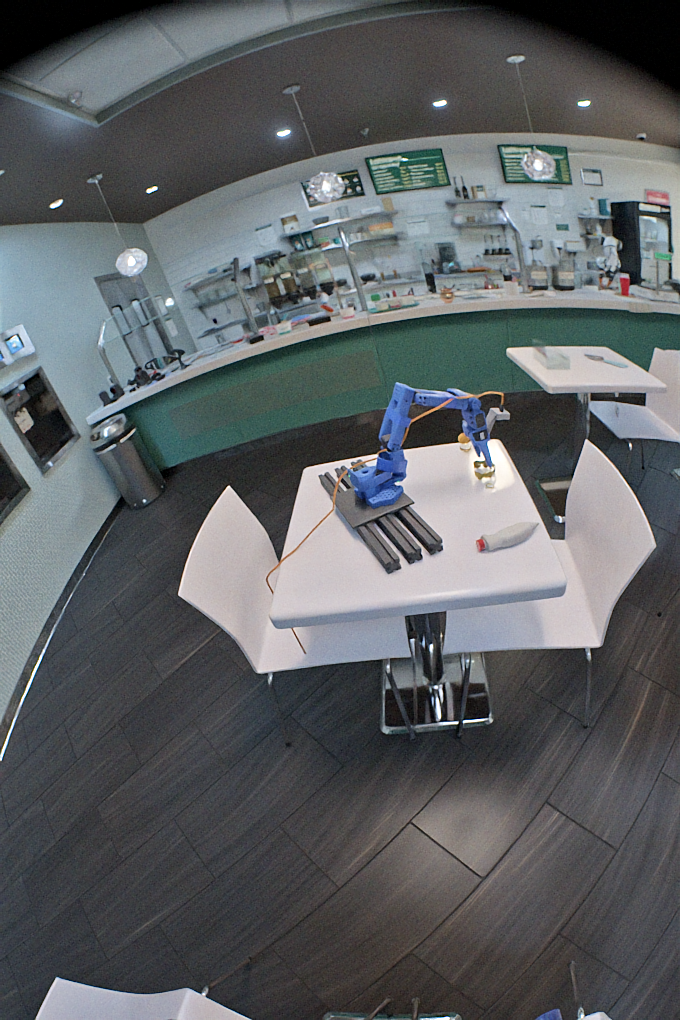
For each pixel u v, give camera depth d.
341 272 4.114
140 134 1.281
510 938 0.826
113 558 2.781
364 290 3.835
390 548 0.799
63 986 0.381
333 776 1.344
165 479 3.454
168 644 1.997
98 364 2.963
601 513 0.870
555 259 3.506
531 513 0.802
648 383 1.109
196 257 3.883
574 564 1.083
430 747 1.315
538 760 1.162
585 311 2.056
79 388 2.745
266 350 2.505
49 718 1.896
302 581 0.852
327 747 1.421
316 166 2.930
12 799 1.587
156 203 2.839
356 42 0.782
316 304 3.991
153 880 1.207
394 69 1.083
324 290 2.461
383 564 0.802
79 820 1.437
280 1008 0.831
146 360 3.846
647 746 1.039
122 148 1.368
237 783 1.412
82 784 1.562
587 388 1.192
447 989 0.775
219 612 1.017
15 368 2.031
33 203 1.492
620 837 0.897
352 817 1.228
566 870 0.903
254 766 1.443
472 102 1.562
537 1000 0.667
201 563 1.028
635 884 0.783
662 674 1.168
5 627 2.024
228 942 1.013
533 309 2.148
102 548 2.959
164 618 2.140
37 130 0.772
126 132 1.189
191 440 3.178
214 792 1.408
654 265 1.889
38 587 2.339
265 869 1.171
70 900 1.181
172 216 3.367
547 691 1.305
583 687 1.264
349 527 0.928
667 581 1.396
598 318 2.069
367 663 1.610
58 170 1.254
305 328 2.463
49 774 1.642
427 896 0.992
